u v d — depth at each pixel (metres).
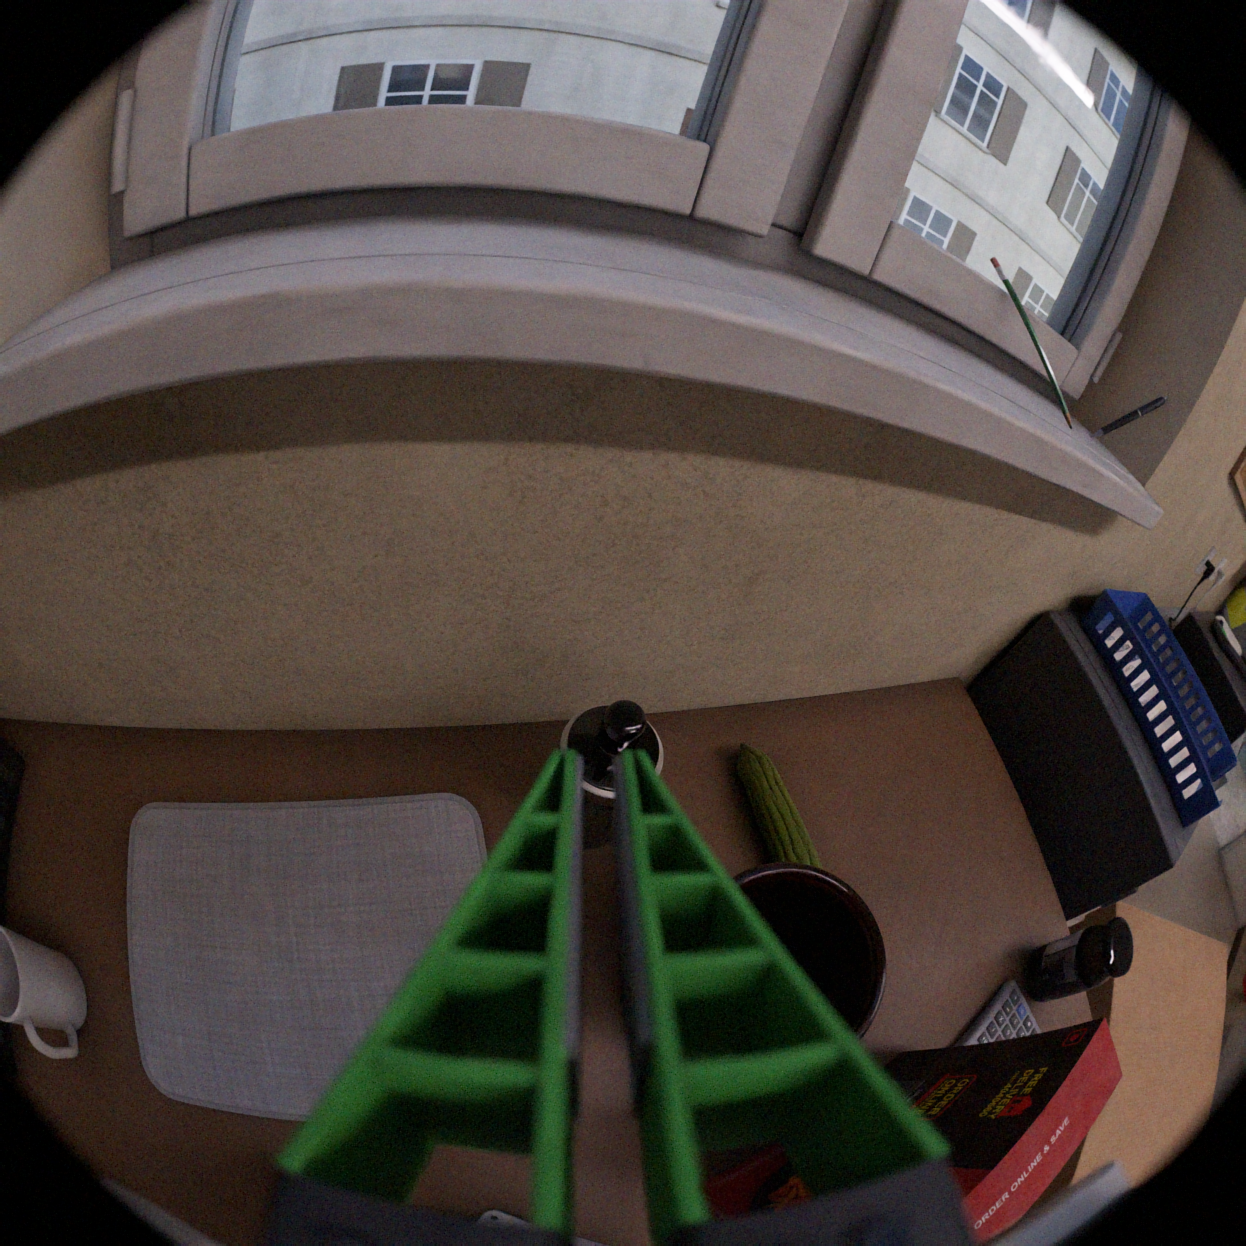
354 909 0.312
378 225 0.207
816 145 0.240
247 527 0.235
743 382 0.196
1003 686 0.597
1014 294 0.311
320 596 0.288
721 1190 0.200
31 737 0.270
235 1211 0.103
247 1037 0.218
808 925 0.304
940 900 0.410
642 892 0.055
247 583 0.263
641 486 0.283
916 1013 0.331
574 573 0.325
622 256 0.208
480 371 0.210
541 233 0.224
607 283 0.161
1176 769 0.367
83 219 0.111
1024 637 0.563
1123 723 0.426
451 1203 0.180
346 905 0.312
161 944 0.232
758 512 0.317
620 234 0.267
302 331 0.137
